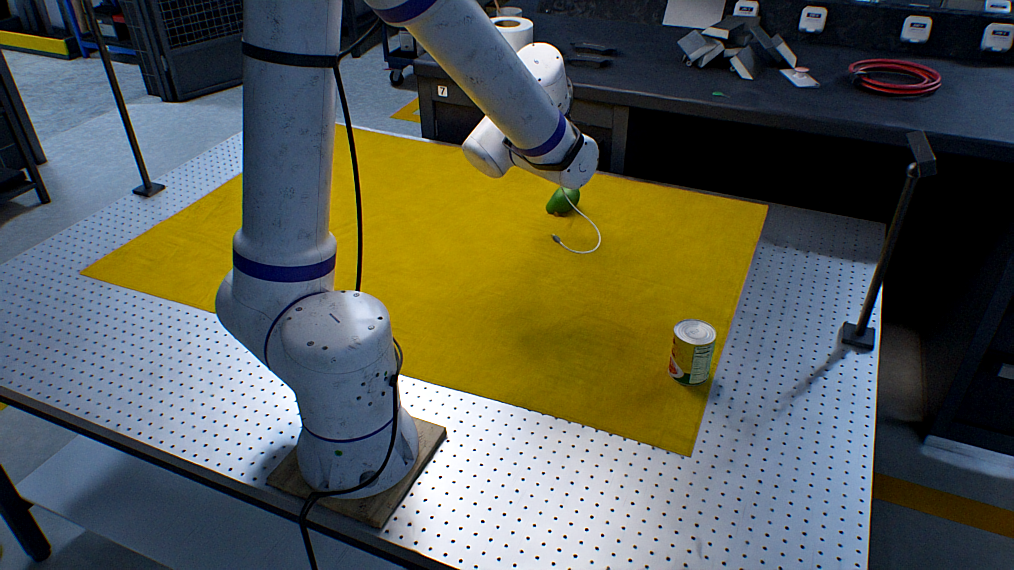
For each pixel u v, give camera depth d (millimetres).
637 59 2235
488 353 1455
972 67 2148
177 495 1859
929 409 2306
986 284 2021
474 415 1318
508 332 1508
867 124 1828
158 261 1737
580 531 1117
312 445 1136
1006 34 2156
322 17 978
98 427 1315
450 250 1765
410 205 1947
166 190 2030
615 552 1087
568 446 1256
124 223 1885
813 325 1520
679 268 1694
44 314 1575
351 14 5165
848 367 1414
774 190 2692
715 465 1220
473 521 1134
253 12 965
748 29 2365
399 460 1164
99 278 1681
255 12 962
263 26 964
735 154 2677
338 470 1129
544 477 1202
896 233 1332
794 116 1885
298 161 1046
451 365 1427
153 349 1476
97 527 1784
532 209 1924
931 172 1203
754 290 1622
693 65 2186
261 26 965
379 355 1054
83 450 1985
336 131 2345
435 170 2114
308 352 1011
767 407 1328
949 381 2155
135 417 1322
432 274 1682
